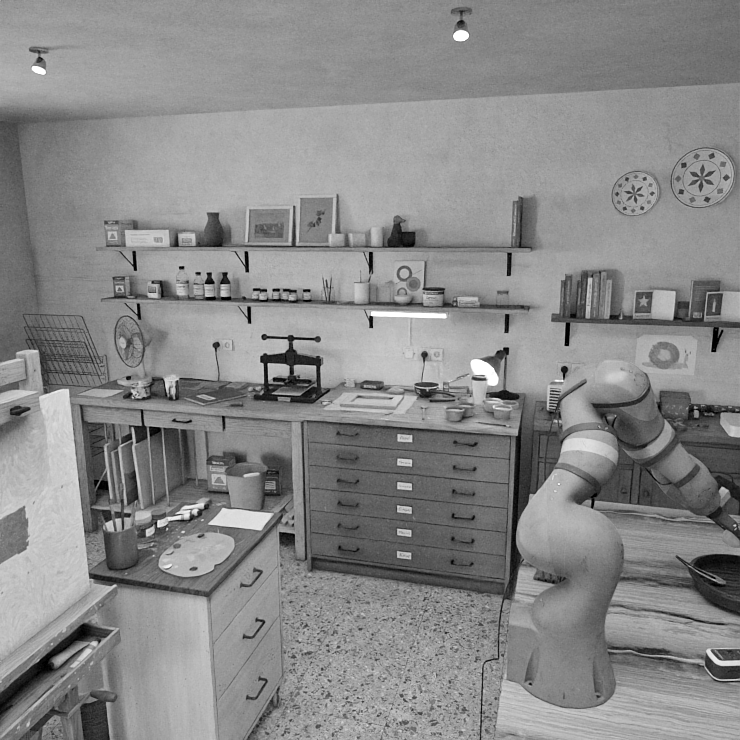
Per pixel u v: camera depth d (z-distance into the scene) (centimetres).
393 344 393.9
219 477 421.0
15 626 166.3
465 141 358.8
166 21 218.0
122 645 208.2
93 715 228.8
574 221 352.5
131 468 407.6
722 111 323.8
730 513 318.3
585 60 273.5
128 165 415.9
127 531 204.0
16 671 159.1
